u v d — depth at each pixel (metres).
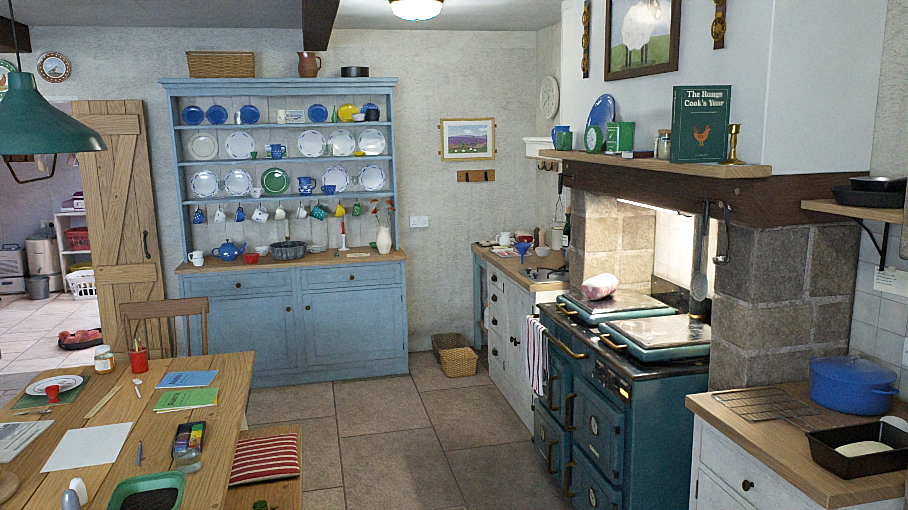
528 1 3.703
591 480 2.639
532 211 5.190
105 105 4.305
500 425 3.893
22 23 4.099
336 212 4.598
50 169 7.364
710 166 1.976
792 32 1.922
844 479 1.572
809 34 1.935
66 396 2.555
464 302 5.212
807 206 2.002
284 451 2.629
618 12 2.787
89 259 7.637
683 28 2.343
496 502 3.103
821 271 2.116
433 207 5.004
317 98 4.645
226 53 4.231
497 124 4.991
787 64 1.938
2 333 5.878
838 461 1.573
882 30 1.987
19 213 7.381
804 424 1.863
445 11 3.975
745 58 2.026
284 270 4.390
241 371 2.794
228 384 2.655
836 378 1.921
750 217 1.992
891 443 1.687
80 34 4.260
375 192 4.716
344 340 4.583
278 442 2.704
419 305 5.133
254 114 4.555
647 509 2.444
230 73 4.264
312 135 4.679
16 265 7.222
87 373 2.808
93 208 4.417
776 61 1.928
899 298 1.993
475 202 5.071
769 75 1.933
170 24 4.246
